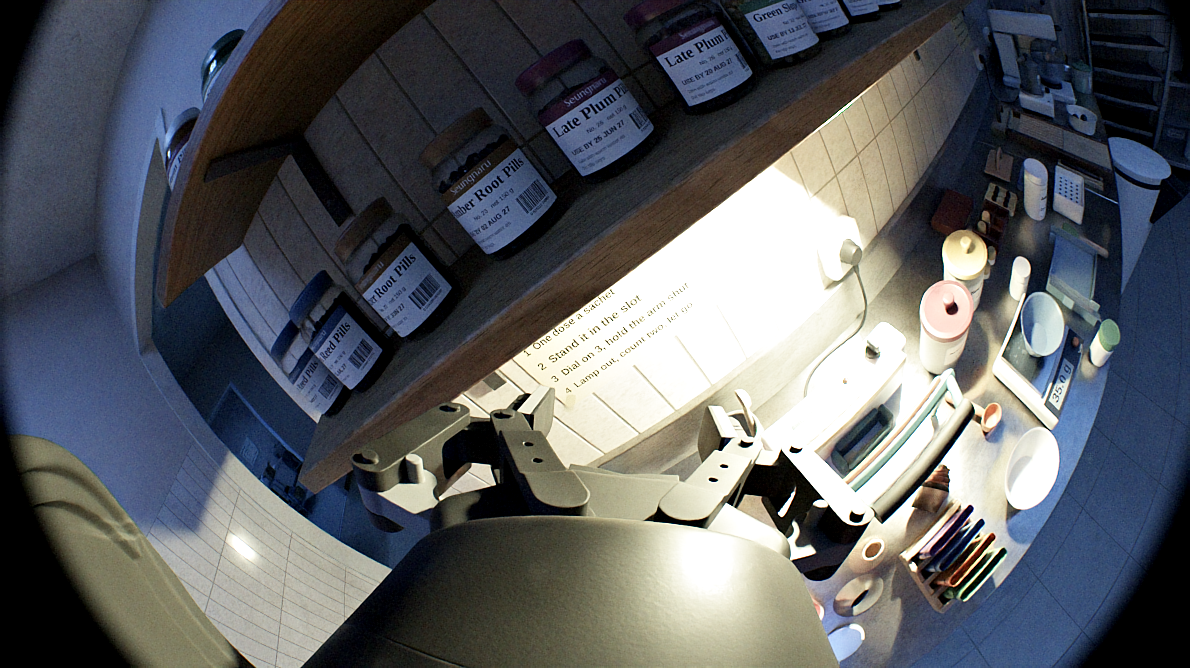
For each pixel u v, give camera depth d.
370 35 0.242
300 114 0.248
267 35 0.096
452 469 0.104
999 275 0.322
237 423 3.686
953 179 0.534
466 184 0.225
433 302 0.241
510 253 0.272
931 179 0.507
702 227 0.451
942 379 0.242
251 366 2.574
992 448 0.172
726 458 0.092
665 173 0.208
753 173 0.199
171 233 0.097
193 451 0.294
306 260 0.350
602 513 0.072
